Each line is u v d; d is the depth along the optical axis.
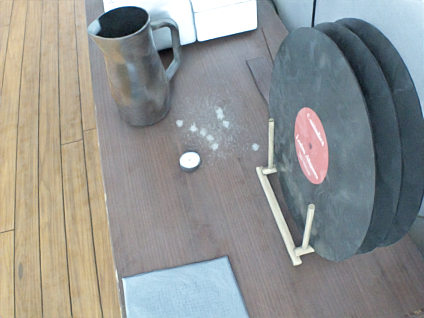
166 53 0.953
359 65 0.474
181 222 0.691
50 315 1.353
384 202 0.469
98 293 1.387
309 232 0.581
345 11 0.834
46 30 2.346
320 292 0.598
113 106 0.868
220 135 0.792
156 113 0.807
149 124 0.822
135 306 0.610
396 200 0.445
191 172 0.749
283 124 0.650
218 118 0.818
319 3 0.946
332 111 0.494
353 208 0.480
